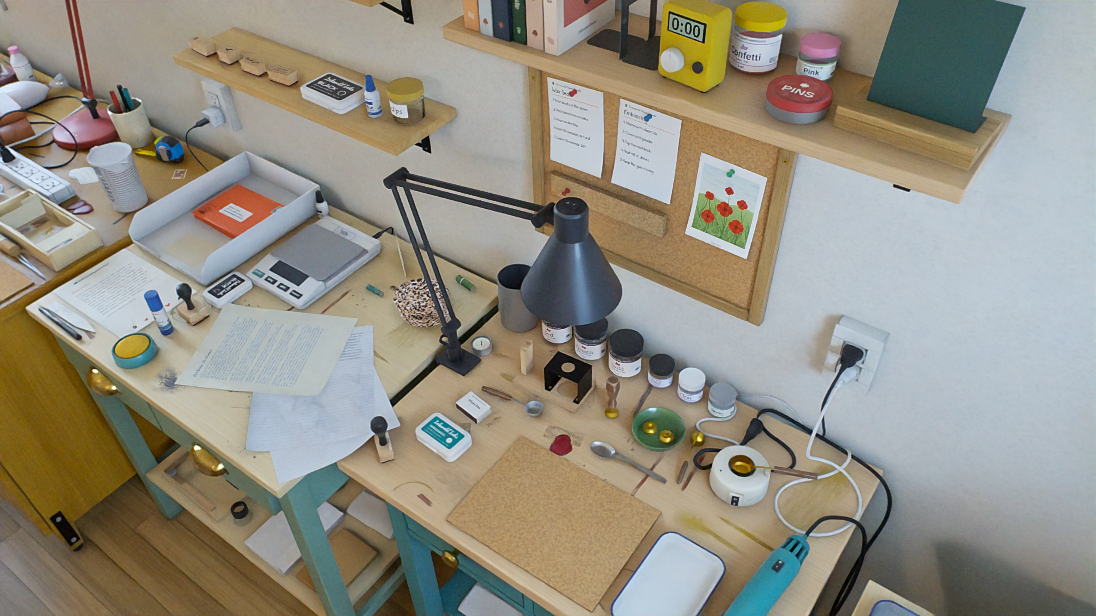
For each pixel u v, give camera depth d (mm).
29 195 1935
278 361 1570
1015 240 1030
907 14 888
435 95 1527
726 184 1230
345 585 1818
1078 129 917
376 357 1574
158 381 1544
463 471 1377
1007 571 1349
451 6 1377
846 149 904
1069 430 1135
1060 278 1023
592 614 1190
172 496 2021
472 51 1407
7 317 1721
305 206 1868
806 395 1395
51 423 1925
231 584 2064
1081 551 1238
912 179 871
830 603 1685
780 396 1433
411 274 1747
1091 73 879
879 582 1556
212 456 1493
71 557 2131
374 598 1830
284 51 1695
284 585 1839
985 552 1354
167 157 2055
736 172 1207
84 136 2144
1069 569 1271
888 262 1156
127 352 1561
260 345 1603
